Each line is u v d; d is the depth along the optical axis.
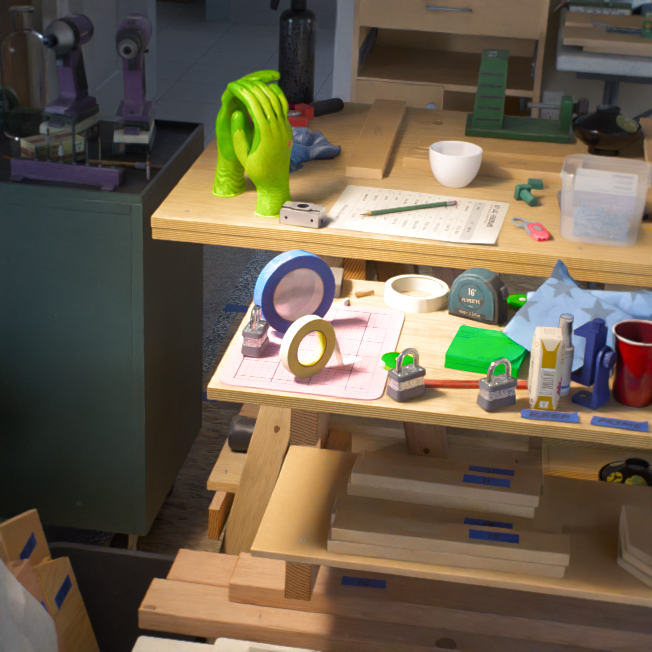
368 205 2.461
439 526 2.085
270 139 2.330
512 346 2.070
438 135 2.841
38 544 2.476
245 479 2.621
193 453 3.423
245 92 2.326
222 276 4.397
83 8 5.062
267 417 2.563
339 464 2.310
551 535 2.075
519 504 2.183
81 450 2.810
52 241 2.642
